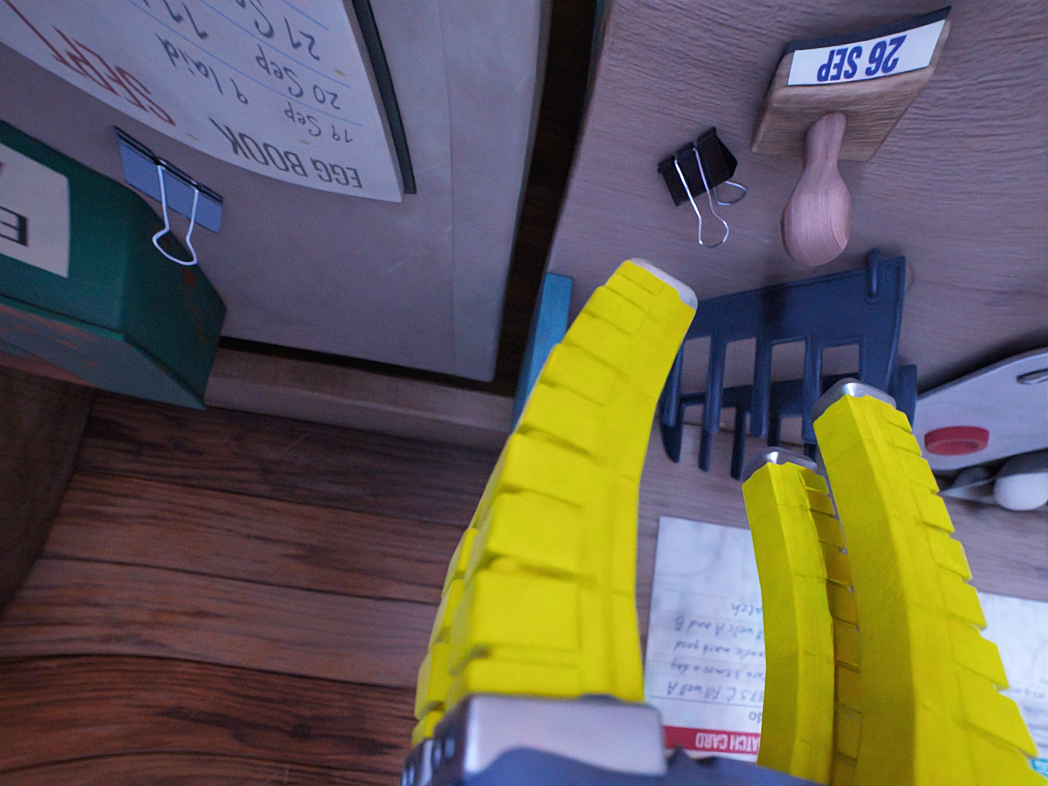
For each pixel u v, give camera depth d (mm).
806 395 309
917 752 84
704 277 349
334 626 616
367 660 618
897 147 242
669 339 113
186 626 585
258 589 605
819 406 141
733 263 331
